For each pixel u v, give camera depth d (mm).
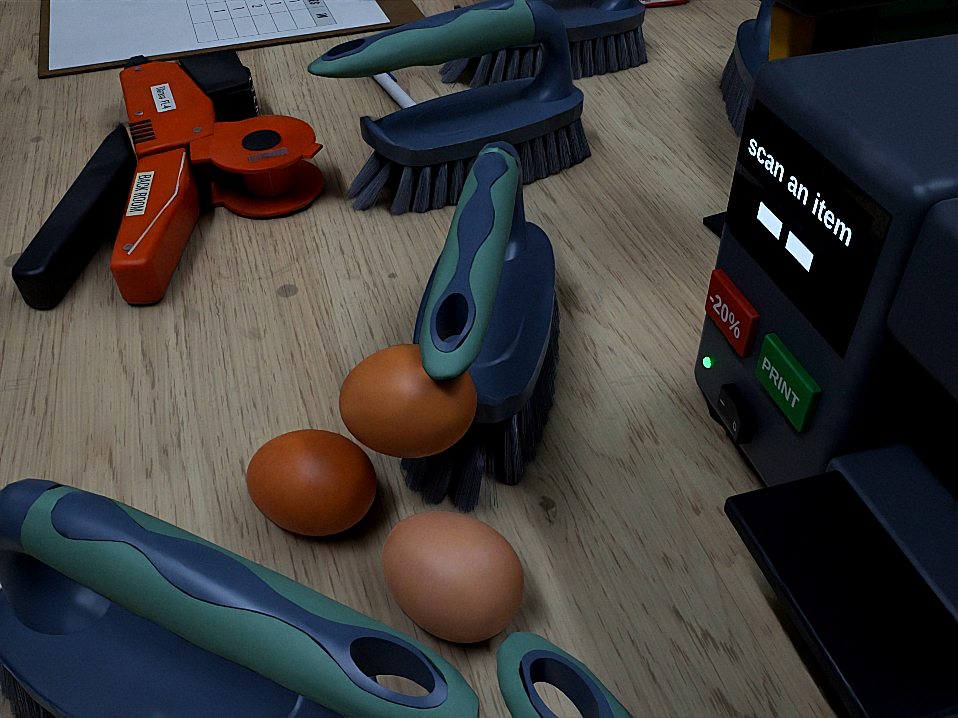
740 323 364
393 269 516
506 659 230
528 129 562
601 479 398
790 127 311
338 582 359
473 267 342
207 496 392
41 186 586
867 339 296
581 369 452
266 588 235
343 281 508
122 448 414
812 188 304
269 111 663
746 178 344
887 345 296
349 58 497
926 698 259
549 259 452
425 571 316
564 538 374
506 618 321
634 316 483
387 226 549
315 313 486
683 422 424
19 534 258
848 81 310
